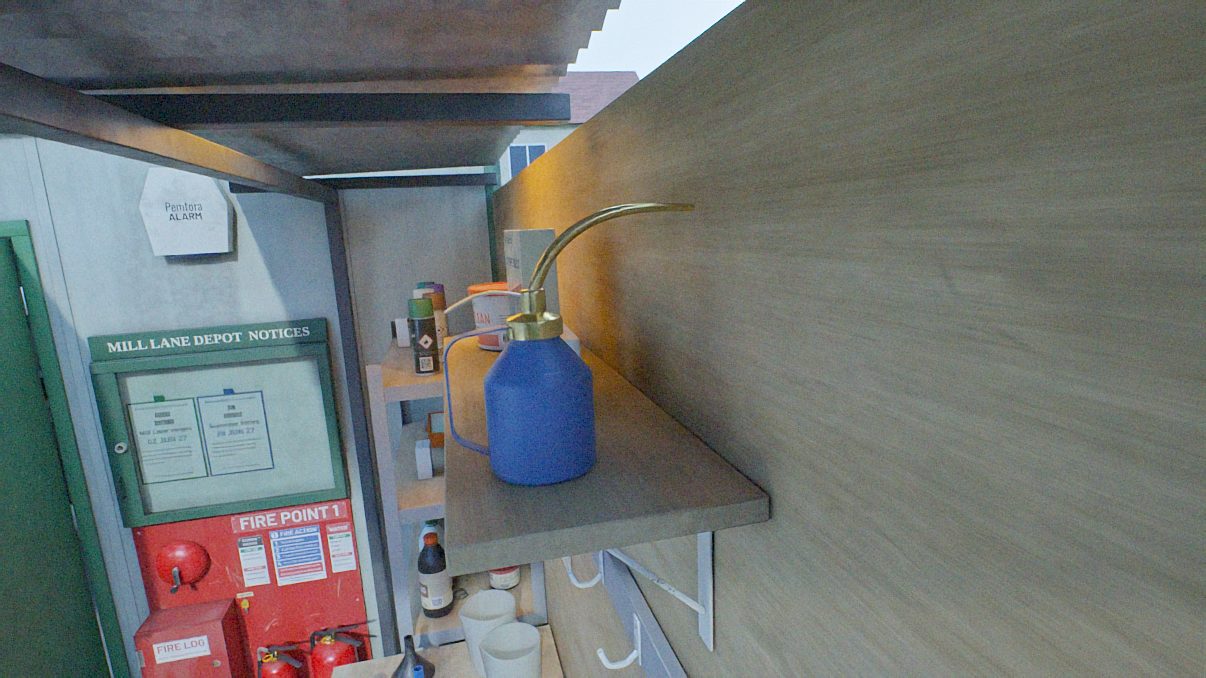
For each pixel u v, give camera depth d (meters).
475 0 0.608
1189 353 0.157
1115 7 0.166
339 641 2.291
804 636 0.360
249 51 0.700
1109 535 0.181
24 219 1.931
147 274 2.044
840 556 0.317
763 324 0.374
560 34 0.762
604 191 0.705
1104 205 0.174
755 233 0.373
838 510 0.315
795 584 0.364
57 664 1.914
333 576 2.364
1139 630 0.175
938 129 0.229
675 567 0.581
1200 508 0.157
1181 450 0.160
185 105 0.802
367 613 2.442
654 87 0.517
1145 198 0.163
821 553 0.334
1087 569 0.189
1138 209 0.165
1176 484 0.162
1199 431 0.156
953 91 0.221
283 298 2.160
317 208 2.135
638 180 0.582
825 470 0.323
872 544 0.290
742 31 0.365
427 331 1.579
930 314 0.242
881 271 0.267
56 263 1.971
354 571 2.381
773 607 0.394
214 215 2.007
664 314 0.546
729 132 0.393
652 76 0.519
